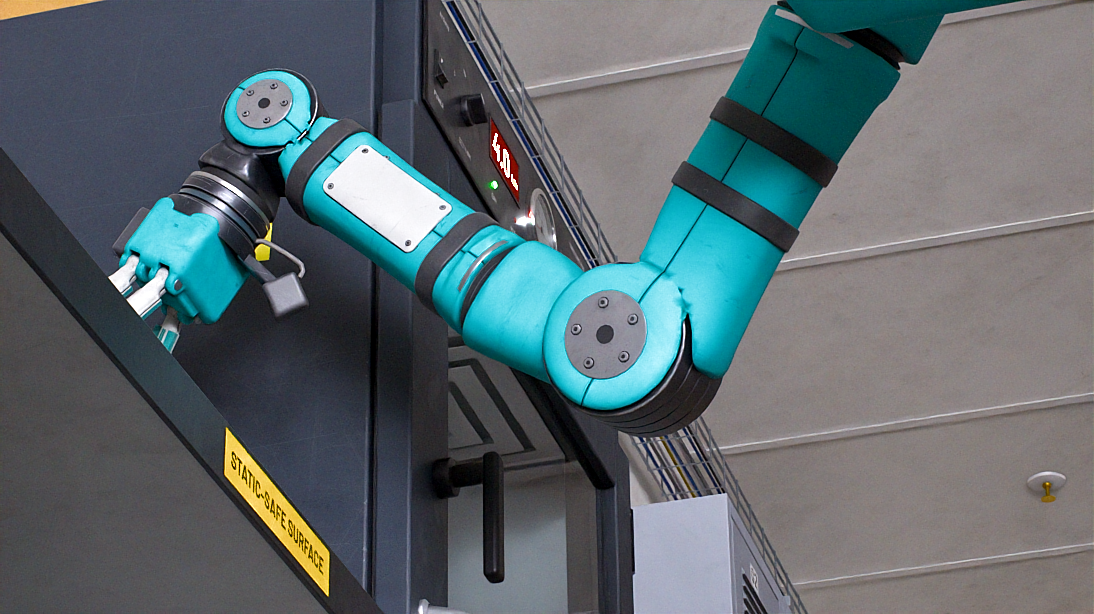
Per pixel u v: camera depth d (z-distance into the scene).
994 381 5.523
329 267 2.215
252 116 2.051
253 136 2.047
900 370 5.484
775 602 3.952
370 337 2.179
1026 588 6.269
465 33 4.268
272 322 2.207
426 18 2.338
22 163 2.341
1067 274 5.207
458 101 2.389
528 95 4.478
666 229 1.903
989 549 6.112
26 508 1.676
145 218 2.037
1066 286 5.241
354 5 2.321
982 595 6.295
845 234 5.087
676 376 1.883
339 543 2.106
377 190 2.010
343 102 2.281
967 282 5.225
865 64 1.880
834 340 5.389
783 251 1.913
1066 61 4.669
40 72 2.378
